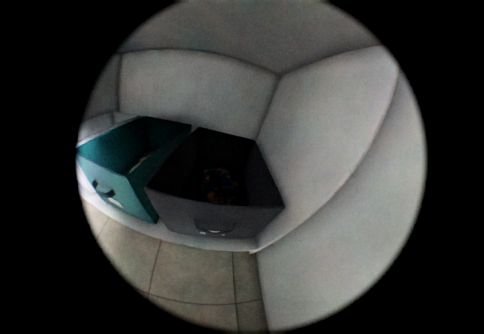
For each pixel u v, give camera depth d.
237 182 0.536
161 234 0.215
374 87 0.072
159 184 0.190
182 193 0.378
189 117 0.509
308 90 0.233
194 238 0.259
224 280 0.225
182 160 0.334
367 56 0.065
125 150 0.285
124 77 0.253
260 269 0.278
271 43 0.197
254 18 0.109
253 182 0.449
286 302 0.115
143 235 0.224
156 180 0.175
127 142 0.290
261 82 0.464
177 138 0.346
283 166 0.296
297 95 0.285
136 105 0.381
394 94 0.054
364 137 0.097
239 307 0.145
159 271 0.157
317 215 0.175
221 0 0.059
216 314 0.105
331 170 0.147
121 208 0.174
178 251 0.253
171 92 0.411
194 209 0.181
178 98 0.439
